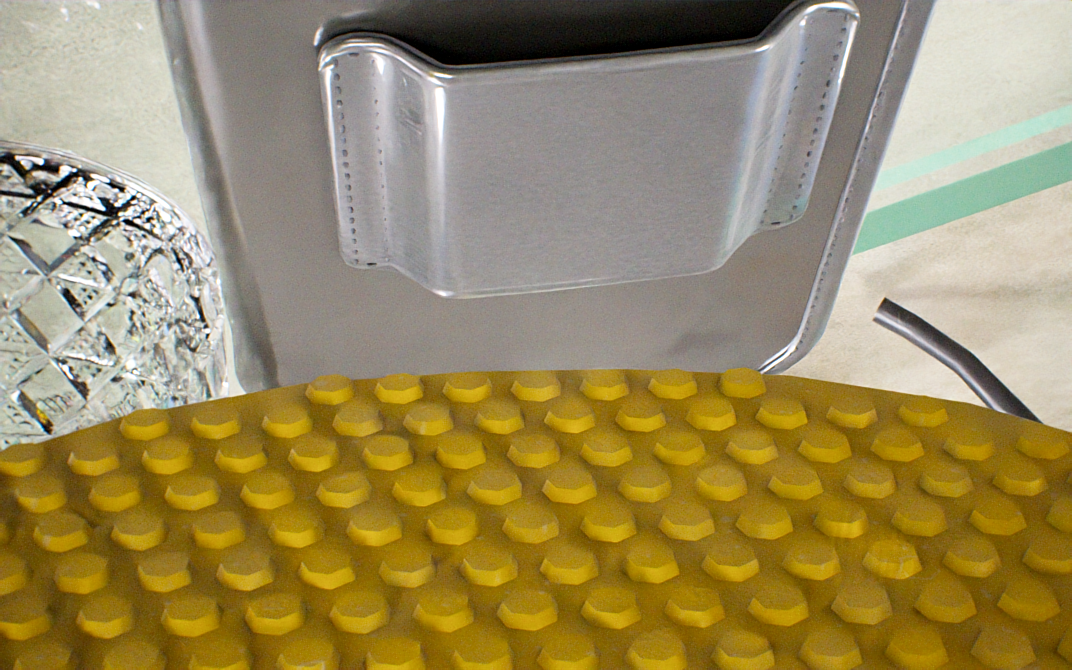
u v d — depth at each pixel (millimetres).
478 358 278
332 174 228
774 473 116
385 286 256
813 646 99
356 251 243
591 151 221
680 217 237
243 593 105
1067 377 2842
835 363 2681
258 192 231
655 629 102
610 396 125
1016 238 2438
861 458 118
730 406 122
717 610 102
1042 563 106
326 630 102
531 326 272
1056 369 2811
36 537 110
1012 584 104
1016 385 2840
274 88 214
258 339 264
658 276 249
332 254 247
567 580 106
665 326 278
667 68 209
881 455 118
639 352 285
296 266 248
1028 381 2834
